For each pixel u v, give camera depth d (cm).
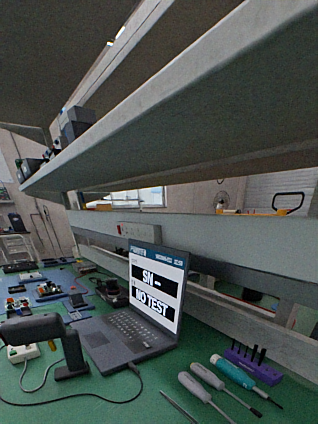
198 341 61.9
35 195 131.9
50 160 57.3
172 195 579.0
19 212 424.7
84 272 123.9
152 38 56.0
